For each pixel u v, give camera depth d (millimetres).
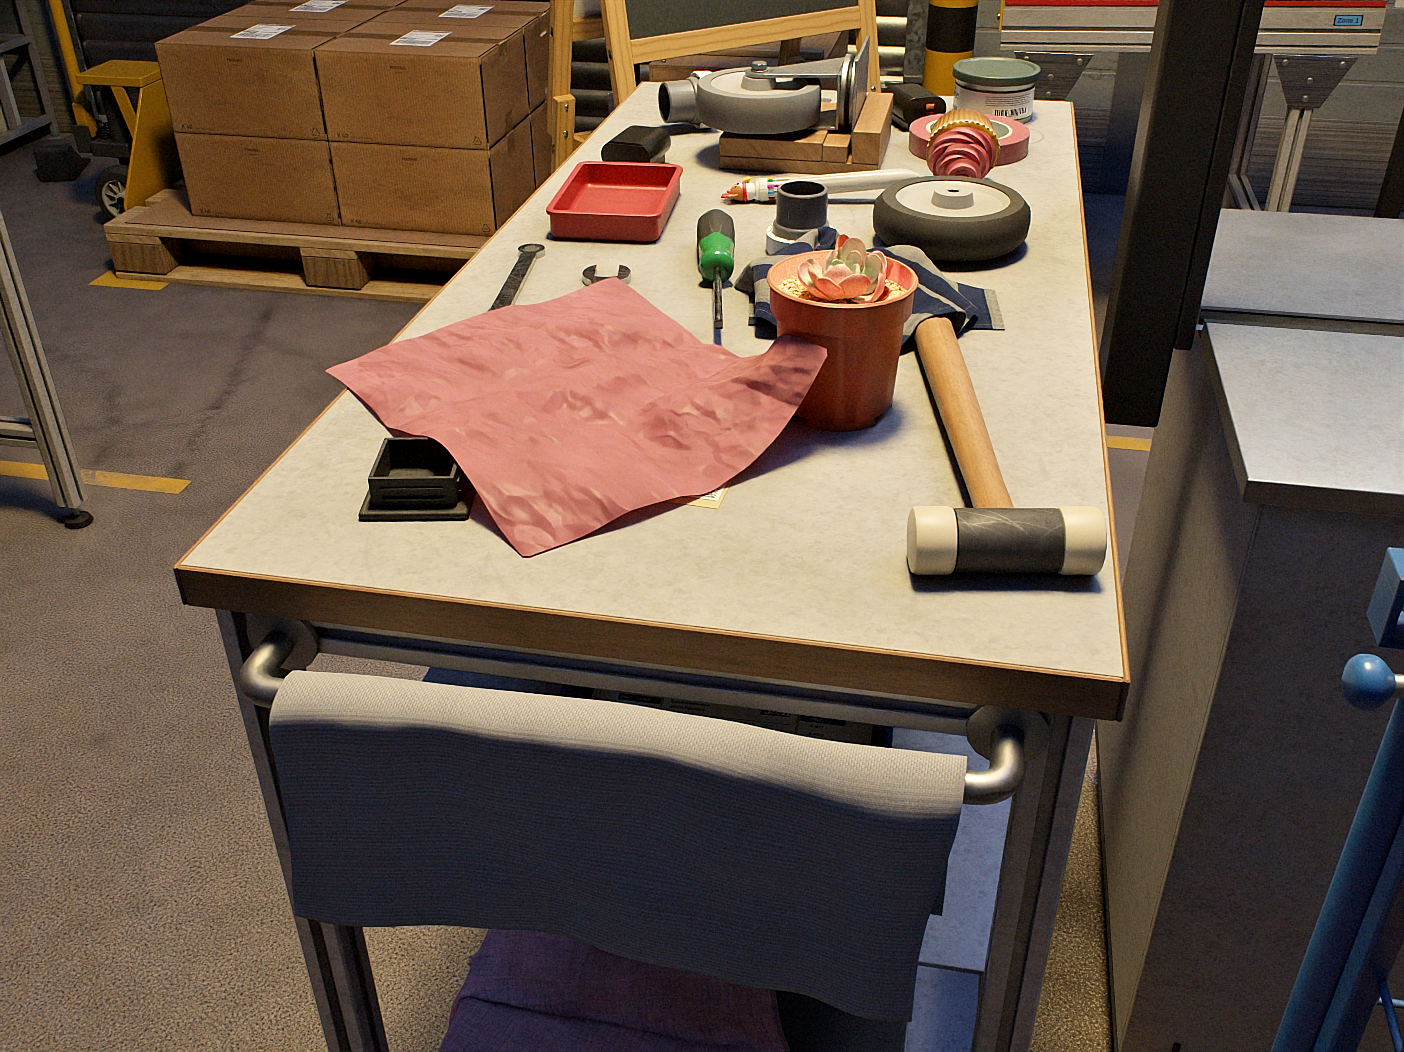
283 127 3171
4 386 2871
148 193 3503
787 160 1216
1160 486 1451
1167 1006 1279
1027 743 637
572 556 689
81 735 1917
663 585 666
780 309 773
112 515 2423
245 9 3431
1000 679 615
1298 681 1052
